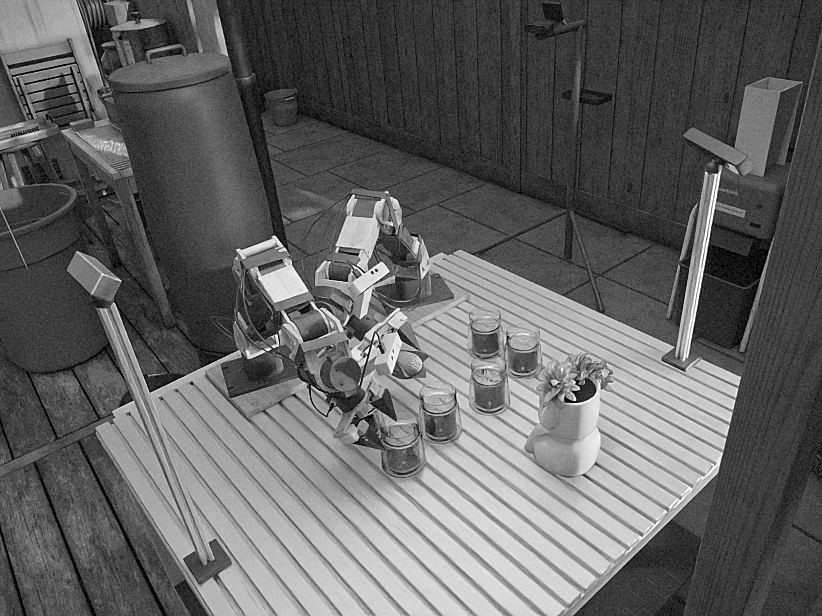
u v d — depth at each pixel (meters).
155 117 1.865
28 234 2.538
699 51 2.821
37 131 3.536
